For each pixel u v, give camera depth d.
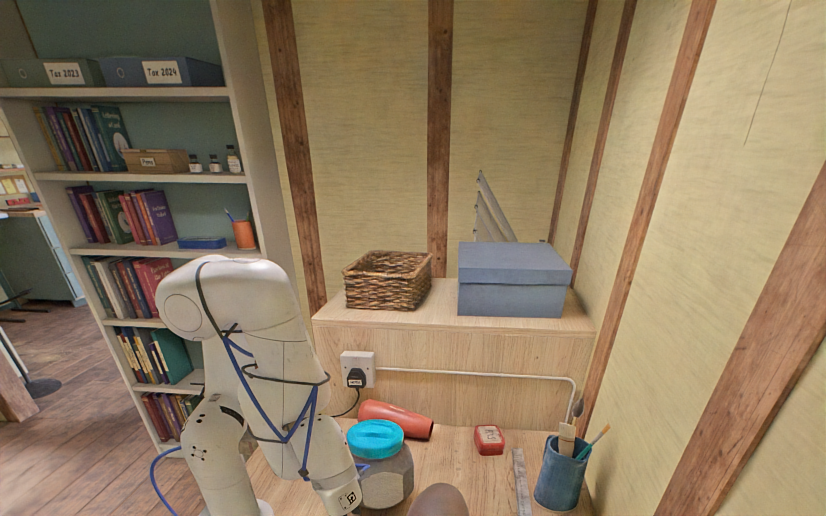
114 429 2.864
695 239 0.605
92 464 2.555
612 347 0.920
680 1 0.723
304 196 1.884
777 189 0.444
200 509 2.251
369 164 1.790
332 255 2.030
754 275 0.469
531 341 1.070
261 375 0.573
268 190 1.768
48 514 2.213
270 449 0.615
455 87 1.610
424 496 0.786
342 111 1.692
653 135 0.792
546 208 1.814
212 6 1.351
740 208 0.505
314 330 1.119
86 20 1.604
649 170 0.776
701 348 0.565
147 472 2.497
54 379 3.416
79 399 3.190
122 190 1.929
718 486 0.489
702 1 0.627
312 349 0.580
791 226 0.420
